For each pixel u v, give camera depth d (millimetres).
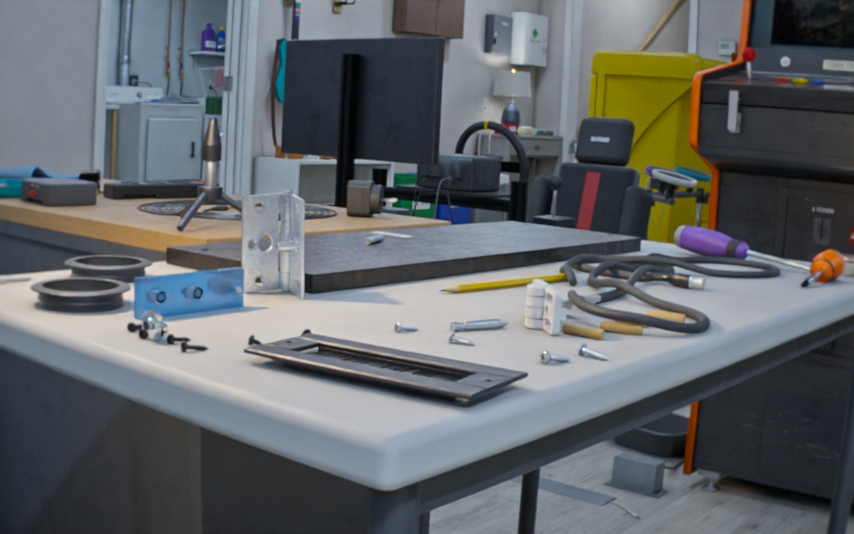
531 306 737
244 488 1157
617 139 4213
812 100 2192
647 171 4689
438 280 940
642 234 4103
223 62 10545
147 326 643
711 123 2352
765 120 2267
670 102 5309
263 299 800
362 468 480
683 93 5254
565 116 7907
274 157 6033
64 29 4893
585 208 4249
